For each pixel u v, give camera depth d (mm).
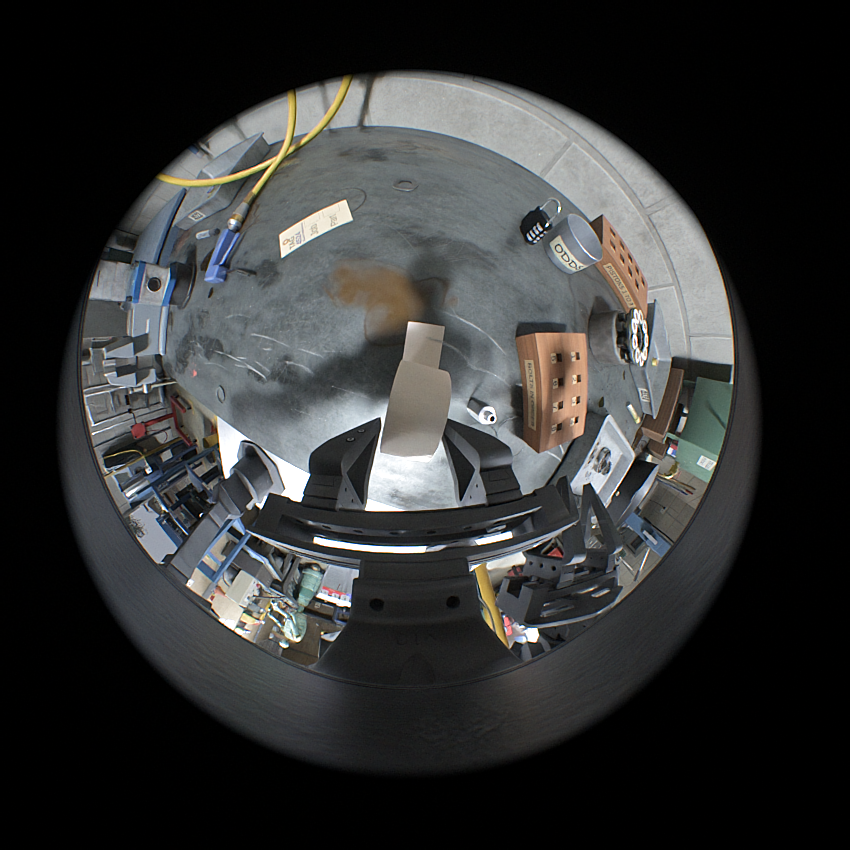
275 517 52
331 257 130
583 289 122
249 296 135
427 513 63
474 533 71
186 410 999
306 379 187
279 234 99
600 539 1139
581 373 137
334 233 114
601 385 178
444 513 62
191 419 1148
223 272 93
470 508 63
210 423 1168
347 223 109
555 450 222
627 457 206
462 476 105
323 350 176
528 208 78
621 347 104
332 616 3136
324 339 171
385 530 55
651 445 212
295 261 126
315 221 99
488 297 152
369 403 199
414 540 70
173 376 158
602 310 128
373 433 123
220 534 494
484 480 69
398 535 59
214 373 173
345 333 170
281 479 366
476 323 165
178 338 127
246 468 290
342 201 88
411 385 114
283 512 55
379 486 240
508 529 70
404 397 112
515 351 173
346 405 199
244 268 112
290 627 855
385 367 184
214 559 403
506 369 182
